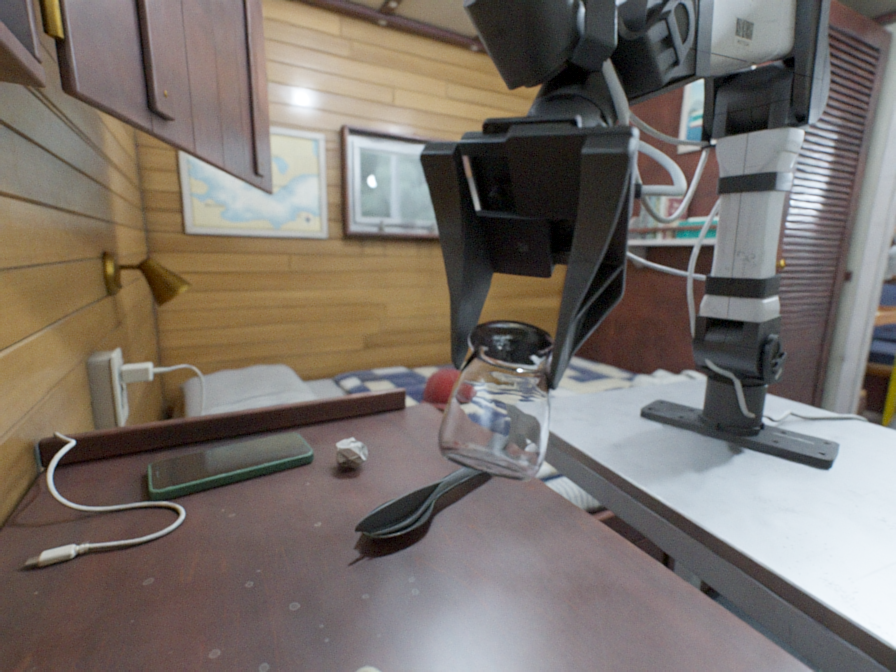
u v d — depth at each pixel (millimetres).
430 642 264
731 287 494
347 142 1769
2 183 432
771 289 488
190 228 1609
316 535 359
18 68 303
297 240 1804
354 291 1953
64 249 607
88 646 259
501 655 256
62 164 635
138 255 1327
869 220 1865
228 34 718
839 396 1982
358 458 459
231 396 1351
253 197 1695
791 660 259
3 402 395
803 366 1907
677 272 547
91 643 261
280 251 1780
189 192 1591
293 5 1661
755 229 471
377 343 2046
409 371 1909
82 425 623
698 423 561
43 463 457
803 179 1664
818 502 406
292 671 245
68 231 633
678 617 286
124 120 428
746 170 467
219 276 1692
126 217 1164
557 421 583
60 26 343
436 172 234
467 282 259
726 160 480
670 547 398
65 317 596
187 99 559
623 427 568
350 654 255
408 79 1911
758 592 329
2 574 315
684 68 315
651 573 324
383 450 512
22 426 430
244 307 1751
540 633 272
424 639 266
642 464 469
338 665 249
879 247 1835
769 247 484
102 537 354
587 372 2020
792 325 1807
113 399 692
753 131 478
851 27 1614
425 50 1925
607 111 273
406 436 551
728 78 474
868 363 3029
